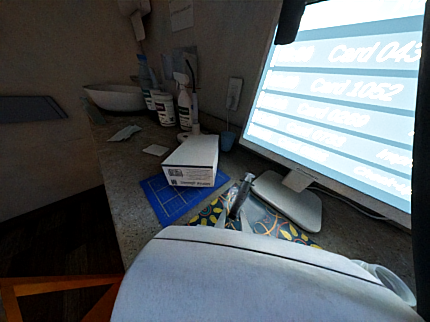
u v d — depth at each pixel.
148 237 0.204
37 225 0.916
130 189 0.280
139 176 0.317
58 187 0.945
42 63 0.612
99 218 1.006
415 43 0.116
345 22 0.138
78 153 0.915
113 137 0.444
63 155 0.861
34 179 0.825
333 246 0.224
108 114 0.691
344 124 0.176
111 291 0.600
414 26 0.113
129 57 0.821
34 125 0.701
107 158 0.364
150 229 0.214
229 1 0.330
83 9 0.609
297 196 0.302
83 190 1.087
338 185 0.217
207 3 0.375
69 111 0.766
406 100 0.132
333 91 0.169
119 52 0.776
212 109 0.582
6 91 0.587
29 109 0.647
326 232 0.245
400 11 0.114
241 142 0.347
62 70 0.665
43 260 0.762
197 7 0.405
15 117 0.631
